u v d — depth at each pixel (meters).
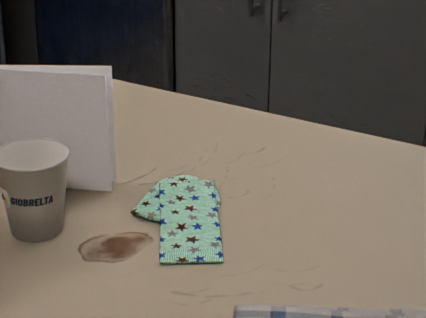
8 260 0.903
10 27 3.145
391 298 0.839
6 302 0.835
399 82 2.385
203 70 2.737
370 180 1.066
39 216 0.919
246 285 0.860
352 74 2.456
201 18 2.673
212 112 1.264
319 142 1.168
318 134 1.192
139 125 1.222
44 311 0.822
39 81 0.992
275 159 1.120
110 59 2.881
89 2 2.846
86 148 1.018
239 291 0.850
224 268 0.888
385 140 1.173
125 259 0.904
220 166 1.102
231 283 0.863
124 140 1.176
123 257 0.906
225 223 0.971
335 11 2.418
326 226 0.964
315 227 0.962
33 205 0.910
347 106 2.500
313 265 0.892
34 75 0.991
